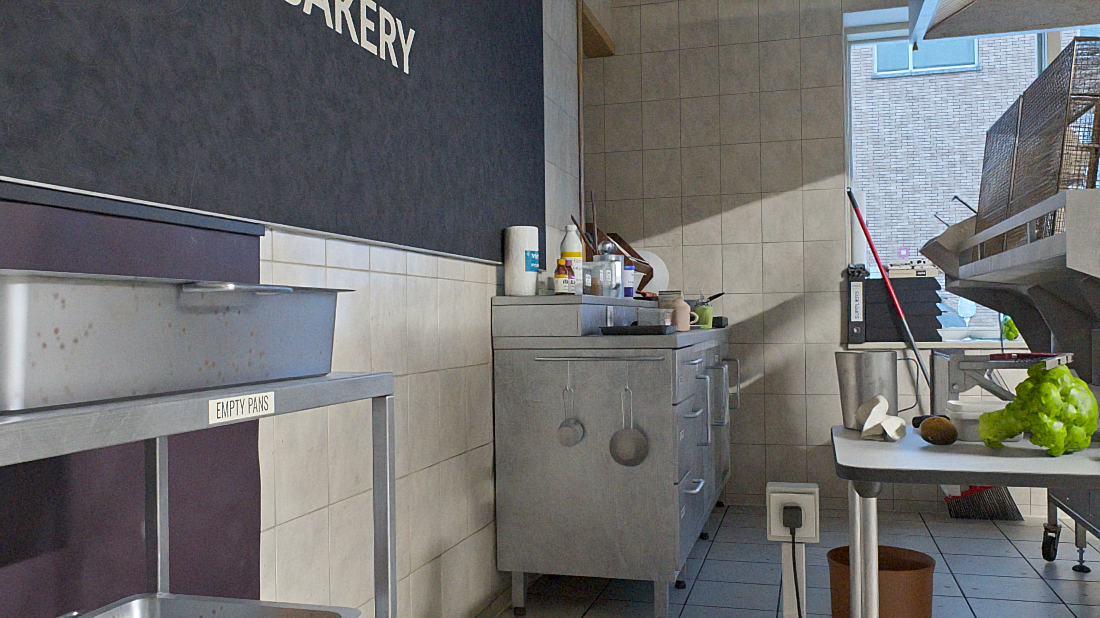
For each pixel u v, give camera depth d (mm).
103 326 721
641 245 4857
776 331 4665
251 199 1682
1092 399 1411
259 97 1712
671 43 4816
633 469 2856
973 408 1596
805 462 4624
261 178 1714
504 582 3076
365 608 2128
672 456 2822
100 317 717
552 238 3712
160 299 782
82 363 702
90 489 1319
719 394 4302
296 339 998
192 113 1525
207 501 1567
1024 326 3499
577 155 4132
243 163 1660
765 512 4520
